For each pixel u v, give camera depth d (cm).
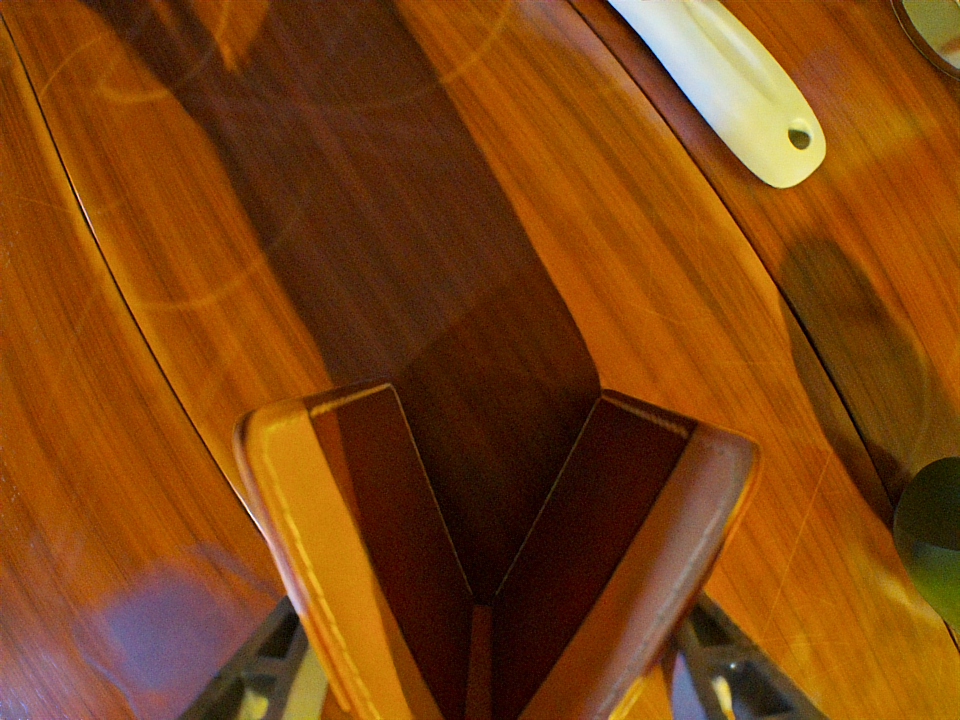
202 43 18.3
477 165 17.8
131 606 18.3
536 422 17.7
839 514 17.3
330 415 10.6
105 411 18.4
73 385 18.5
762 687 6.3
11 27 18.7
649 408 12.0
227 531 18.2
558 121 17.7
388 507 12.1
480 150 17.8
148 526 18.3
